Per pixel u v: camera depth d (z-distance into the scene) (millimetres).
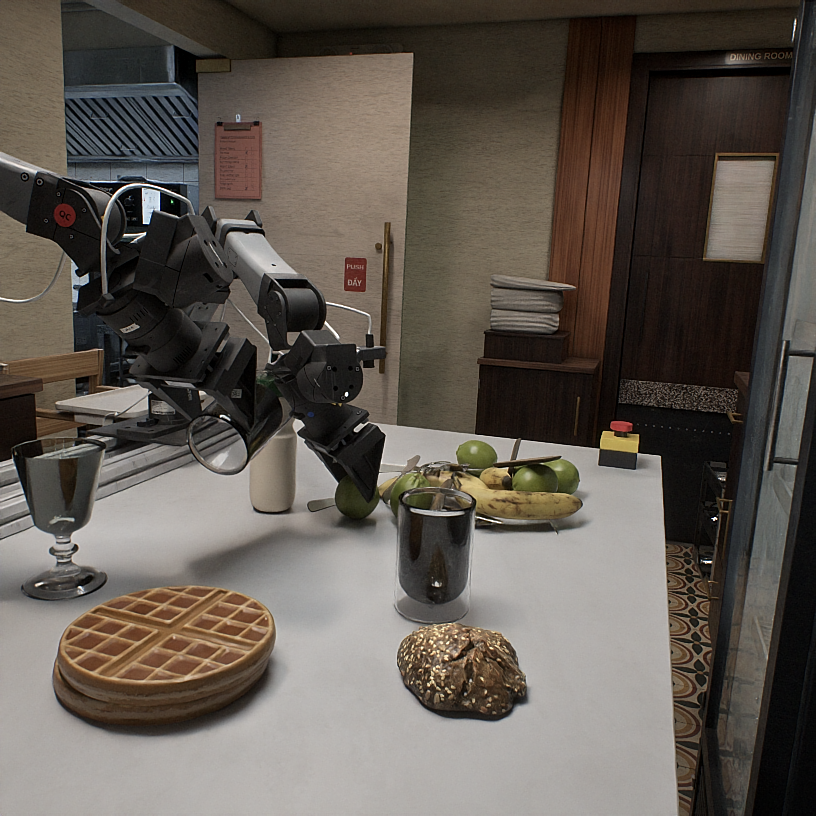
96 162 4418
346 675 650
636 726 597
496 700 599
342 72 3034
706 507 3368
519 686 621
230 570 855
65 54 3333
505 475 1075
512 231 3393
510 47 3263
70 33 3319
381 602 793
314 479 1224
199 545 924
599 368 3361
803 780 922
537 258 3378
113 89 3658
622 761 553
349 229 3137
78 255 689
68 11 3295
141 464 1158
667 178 3192
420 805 498
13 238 2244
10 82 2177
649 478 1326
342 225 3144
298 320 936
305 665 663
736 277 3173
